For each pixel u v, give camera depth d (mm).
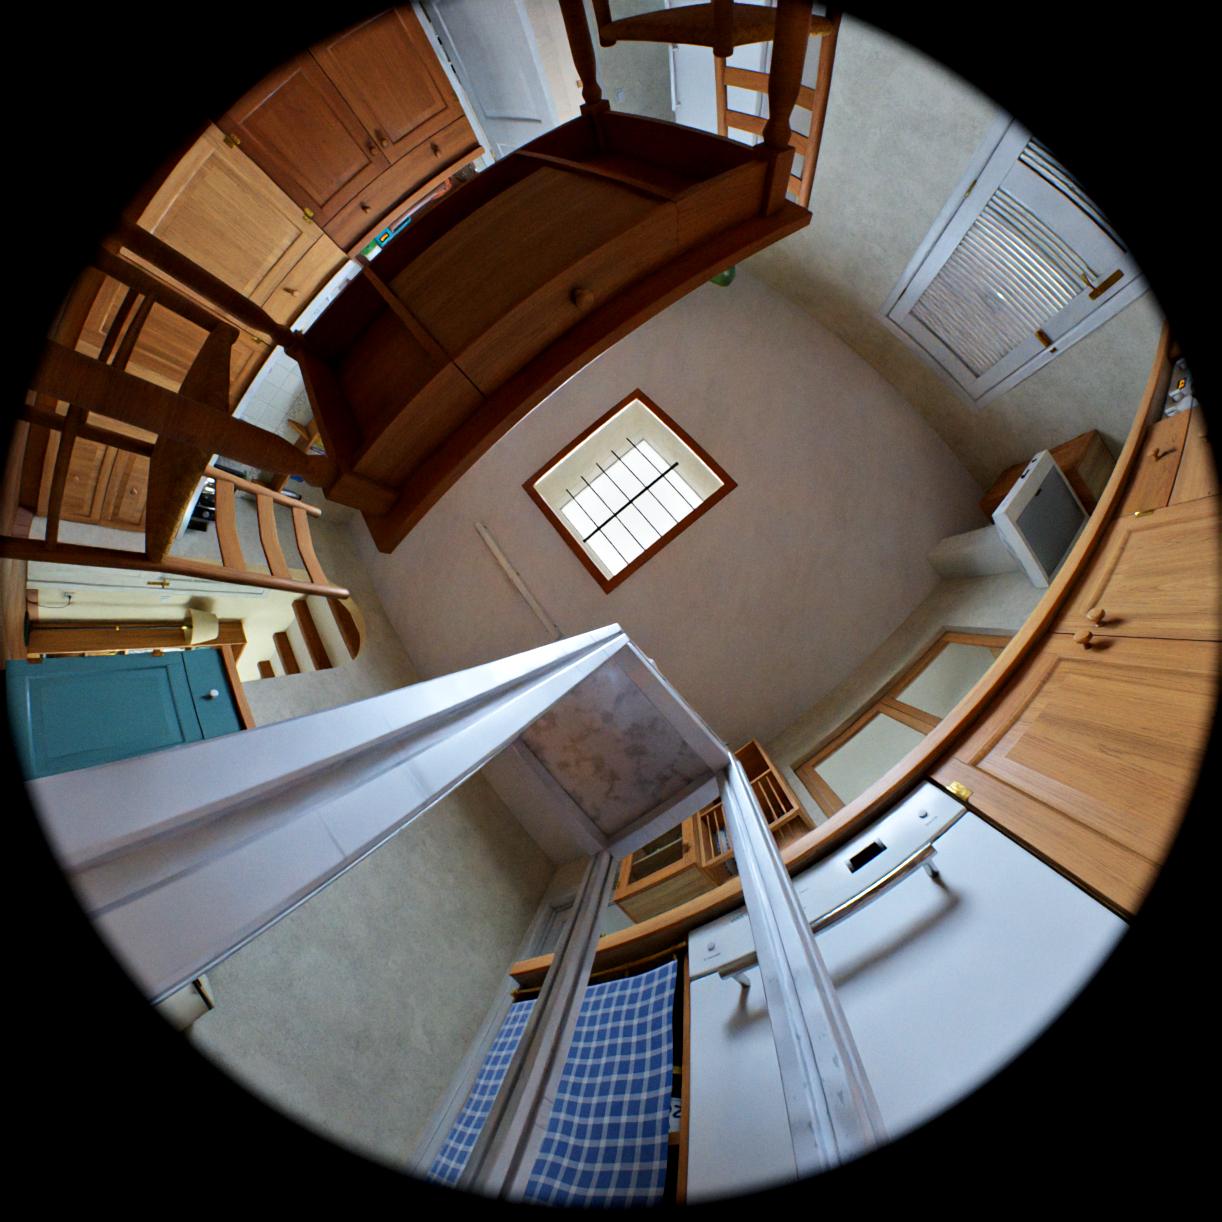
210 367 282
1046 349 787
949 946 189
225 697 832
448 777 89
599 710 553
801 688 1935
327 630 2998
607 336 478
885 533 1868
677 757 521
